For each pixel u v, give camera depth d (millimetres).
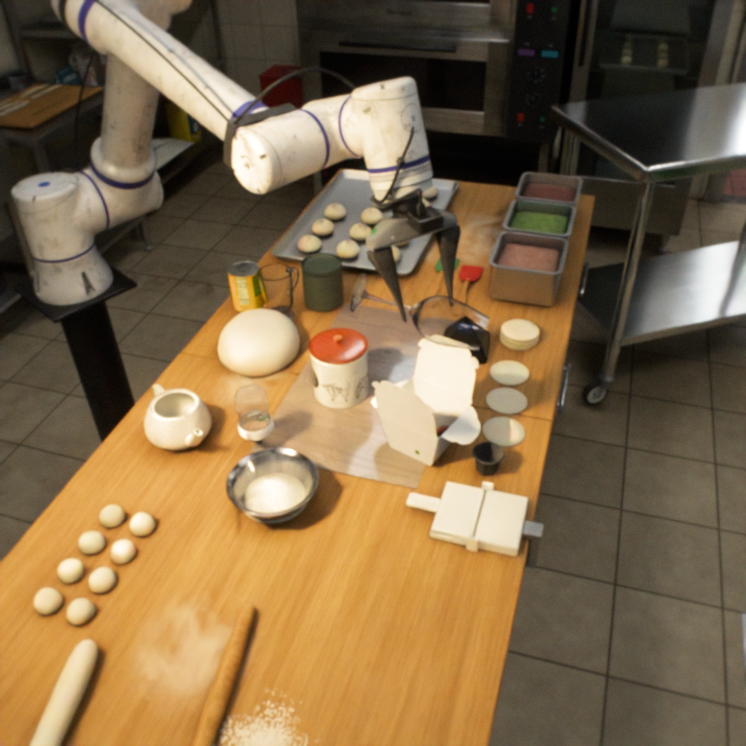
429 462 1388
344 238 2118
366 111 1098
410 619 1137
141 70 1248
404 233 1184
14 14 3355
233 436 1476
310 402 1550
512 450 1424
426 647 1099
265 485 1323
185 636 1122
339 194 2353
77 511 1328
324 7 3305
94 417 2176
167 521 1305
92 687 1058
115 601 1175
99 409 2137
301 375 1623
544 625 2040
